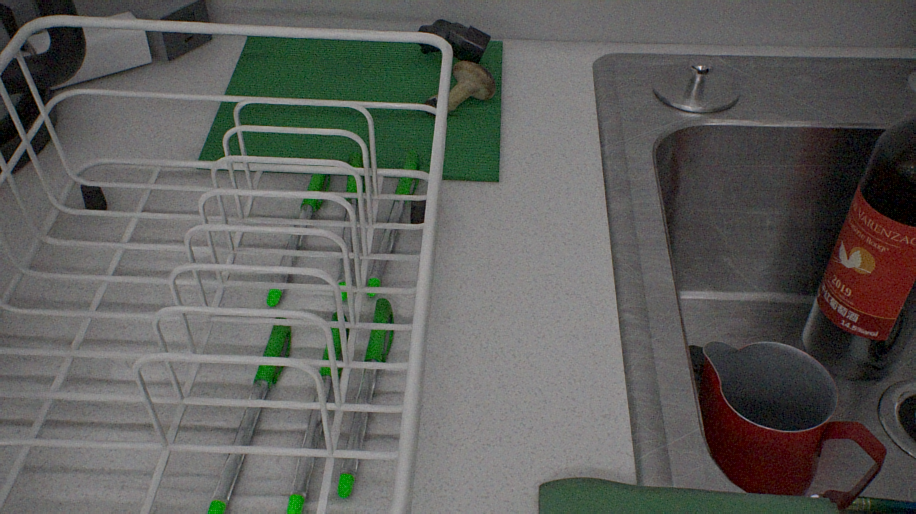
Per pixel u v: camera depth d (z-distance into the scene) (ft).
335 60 2.609
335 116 2.413
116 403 1.751
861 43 2.705
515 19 2.699
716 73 2.545
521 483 1.631
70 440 1.596
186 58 2.633
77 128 2.382
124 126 2.392
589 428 1.719
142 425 1.715
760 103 2.485
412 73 2.566
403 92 2.498
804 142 2.454
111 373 1.803
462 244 2.083
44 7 2.059
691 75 2.532
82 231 2.099
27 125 2.280
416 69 2.581
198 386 1.781
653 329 1.890
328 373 1.765
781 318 2.713
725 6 2.645
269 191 1.690
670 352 1.846
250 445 1.684
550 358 1.841
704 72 2.460
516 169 2.285
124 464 1.654
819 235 2.633
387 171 2.142
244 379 1.794
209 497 1.606
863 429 2.035
